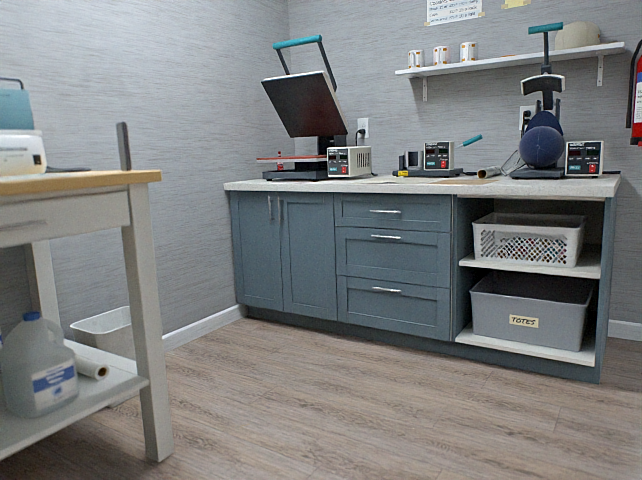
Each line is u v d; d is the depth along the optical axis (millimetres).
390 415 1750
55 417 1285
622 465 1436
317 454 1544
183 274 2459
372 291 2292
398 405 1815
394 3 2663
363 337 2462
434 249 2091
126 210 1379
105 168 2061
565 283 2260
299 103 2601
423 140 2706
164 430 1544
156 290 1482
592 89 2237
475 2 2440
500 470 1435
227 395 1940
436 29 2566
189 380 2080
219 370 2164
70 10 1893
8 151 1331
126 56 2109
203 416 1792
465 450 1535
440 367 2109
